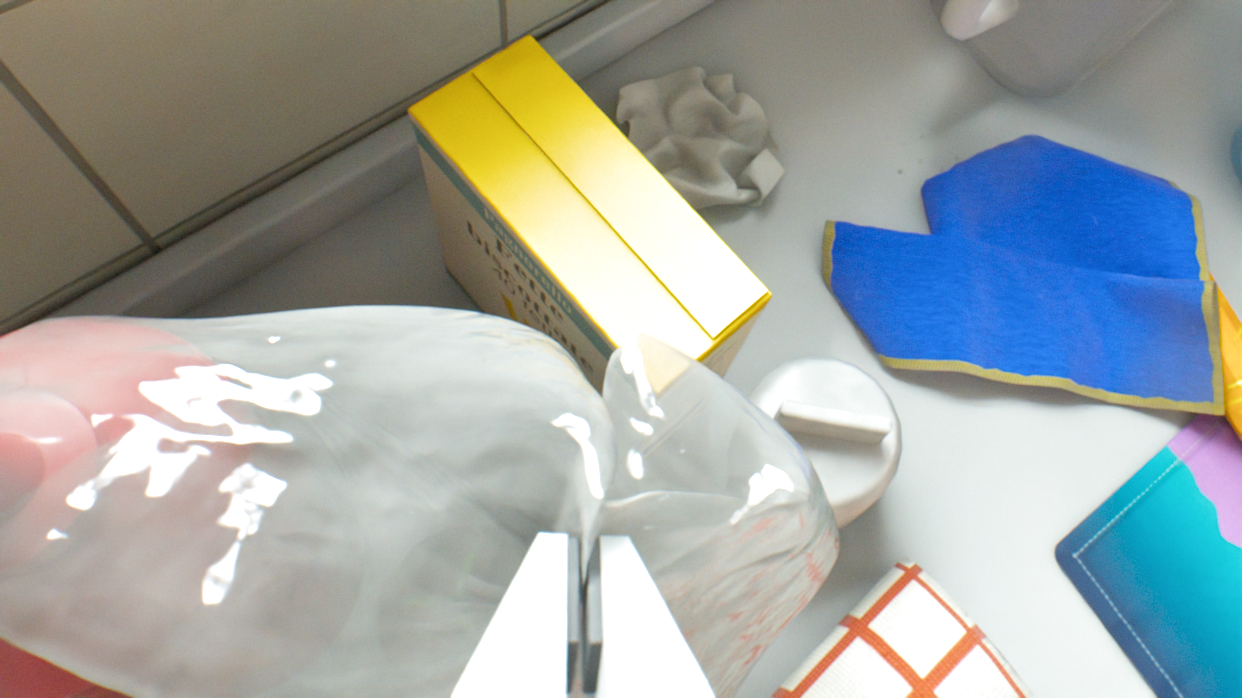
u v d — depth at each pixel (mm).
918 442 459
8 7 270
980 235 501
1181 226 496
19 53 284
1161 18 606
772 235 491
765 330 469
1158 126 569
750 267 481
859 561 431
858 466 388
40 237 348
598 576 171
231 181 399
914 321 468
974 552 442
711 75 524
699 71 512
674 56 525
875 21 562
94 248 373
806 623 416
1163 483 471
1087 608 441
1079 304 499
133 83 323
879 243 481
